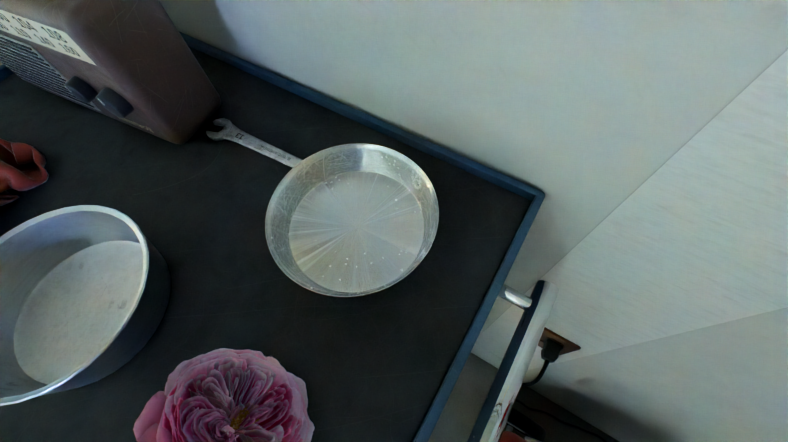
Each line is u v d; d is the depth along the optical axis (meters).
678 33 0.187
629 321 0.452
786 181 0.216
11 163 0.368
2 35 0.330
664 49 0.196
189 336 0.292
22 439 0.261
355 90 0.376
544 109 0.269
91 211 0.296
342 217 0.327
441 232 0.330
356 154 0.336
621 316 0.453
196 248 0.330
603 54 0.215
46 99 0.431
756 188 0.229
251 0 0.350
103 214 0.298
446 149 0.364
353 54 0.333
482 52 0.258
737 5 0.166
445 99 0.316
